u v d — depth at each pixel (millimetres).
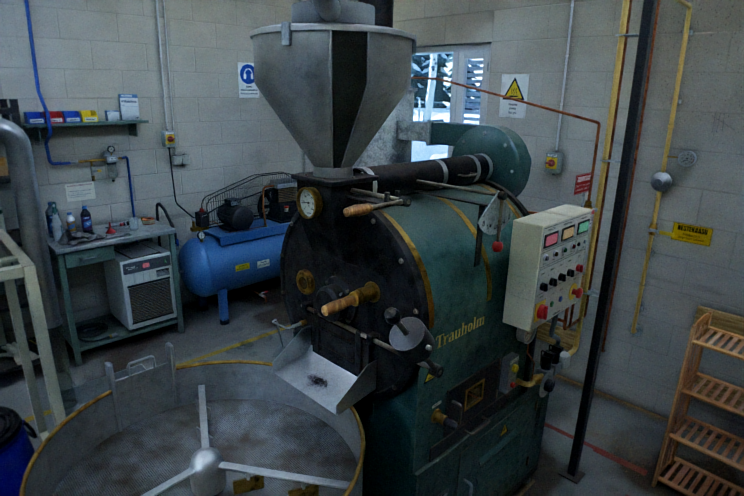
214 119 4278
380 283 1551
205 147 4279
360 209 1232
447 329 1608
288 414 1835
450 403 1714
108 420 1669
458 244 1664
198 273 3887
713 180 2561
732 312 2611
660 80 2647
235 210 4019
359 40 1623
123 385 1701
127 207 3929
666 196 2742
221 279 3976
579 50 2923
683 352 2831
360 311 1647
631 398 3105
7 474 1763
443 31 3573
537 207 3324
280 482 1506
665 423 2919
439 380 1645
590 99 2936
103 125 3667
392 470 1757
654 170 2761
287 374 1773
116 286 3670
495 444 2041
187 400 1874
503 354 1938
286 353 1817
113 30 3562
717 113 2488
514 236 1683
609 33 2784
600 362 3212
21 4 3135
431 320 1529
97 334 3604
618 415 2998
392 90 1351
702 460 2604
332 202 1468
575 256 1853
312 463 1590
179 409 1846
